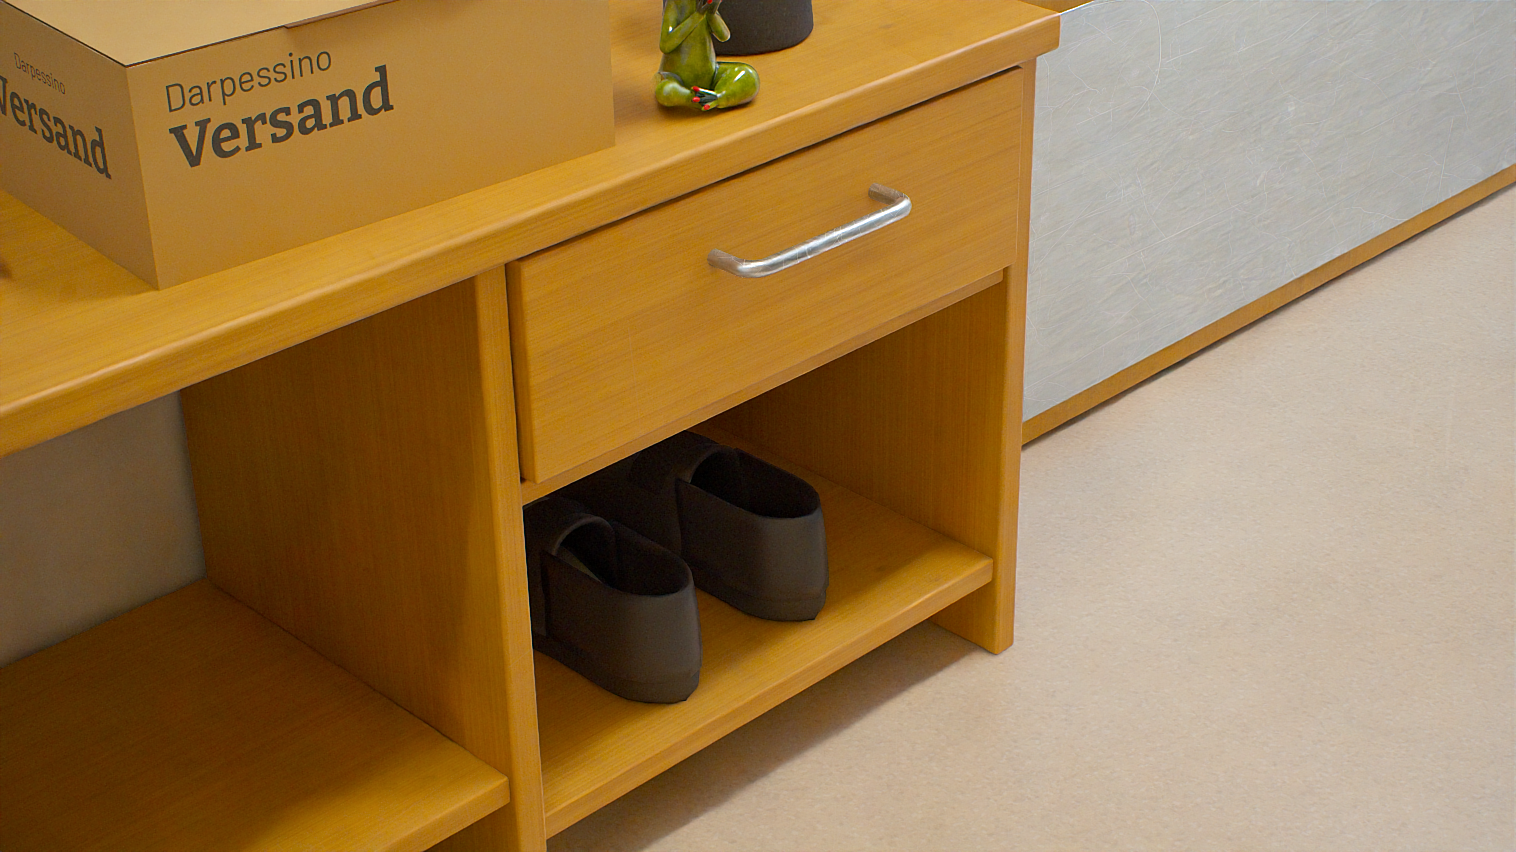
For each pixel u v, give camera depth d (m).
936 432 1.658
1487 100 2.298
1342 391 2.034
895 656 1.697
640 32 1.465
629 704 1.515
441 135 1.228
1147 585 1.773
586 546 1.617
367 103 1.192
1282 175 2.083
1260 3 1.970
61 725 1.436
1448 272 2.235
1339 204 2.168
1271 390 2.037
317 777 1.387
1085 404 1.988
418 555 1.371
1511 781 1.563
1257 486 1.897
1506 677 1.665
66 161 1.188
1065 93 1.825
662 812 1.546
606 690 1.529
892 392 1.676
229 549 1.540
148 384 1.100
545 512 1.553
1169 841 1.513
